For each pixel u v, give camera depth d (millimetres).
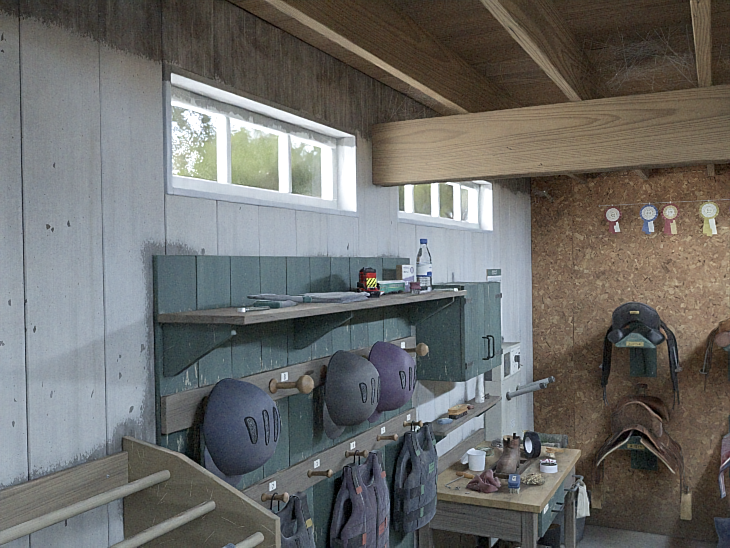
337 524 2368
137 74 1667
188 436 1789
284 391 2150
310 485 2281
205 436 1706
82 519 1511
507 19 1630
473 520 3064
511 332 4665
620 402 4775
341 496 2385
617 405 4799
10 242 1363
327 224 2475
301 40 2368
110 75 1593
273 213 2174
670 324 4784
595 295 4994
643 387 4743
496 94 2945
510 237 4666
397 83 2904
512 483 3070
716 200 4650
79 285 1510
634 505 4901
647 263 4841
